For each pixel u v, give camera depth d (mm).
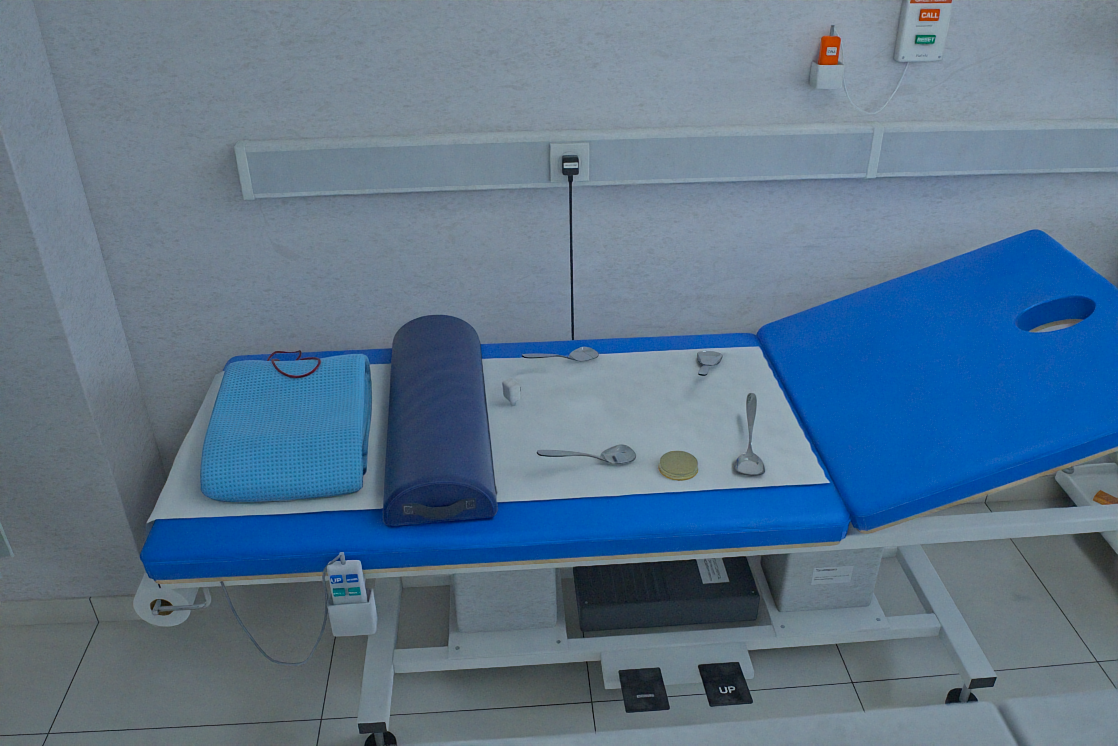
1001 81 2000
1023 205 2161
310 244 2076
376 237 2079
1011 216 2173
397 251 2101
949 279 2038
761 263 2188
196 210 2013
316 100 1911
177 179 1974
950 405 1717
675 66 1932
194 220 2024
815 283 2227
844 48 1938
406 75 1899
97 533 2130
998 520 1692
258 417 1728
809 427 1817
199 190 1990
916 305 2005
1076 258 1935
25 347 1867
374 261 2109
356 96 1913
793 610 2074
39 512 2086
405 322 2197
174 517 1603
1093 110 2050
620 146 1966
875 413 1774
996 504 2624
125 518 2113
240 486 1612
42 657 2164
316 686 2095
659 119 1989
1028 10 1923
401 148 1931
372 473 1709
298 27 1833
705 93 1966
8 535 2113
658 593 2028
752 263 2186
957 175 2108
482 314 2202
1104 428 1545
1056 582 2354
